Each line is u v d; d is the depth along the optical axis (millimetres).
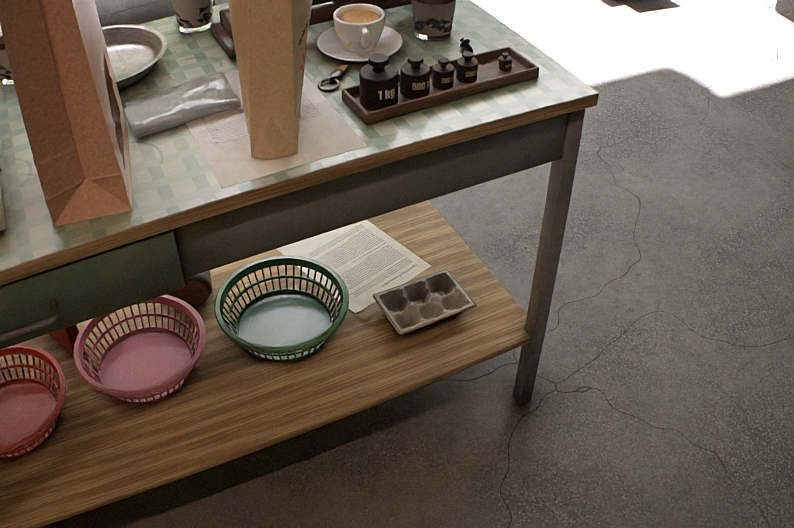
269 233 1128
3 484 1323
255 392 1505
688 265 2094
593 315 1958
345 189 1144
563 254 2124
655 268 2085
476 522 1537
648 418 1721
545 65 1298
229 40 1321
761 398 1751
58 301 1001
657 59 2971
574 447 1668
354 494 1587
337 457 1654
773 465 1609
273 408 1477
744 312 1961
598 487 1591
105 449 1395
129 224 991
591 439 1683
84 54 856
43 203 1025
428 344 1598
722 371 1816
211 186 1048
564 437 1689
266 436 1430
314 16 1347
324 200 1138
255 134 1076
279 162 1087
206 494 1577
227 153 1104
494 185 2345
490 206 2272
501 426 1713
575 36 3089
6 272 931
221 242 1097
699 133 2583
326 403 1488
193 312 1553
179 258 1060
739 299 1996
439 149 1180
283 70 1022
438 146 1148
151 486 1349
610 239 2171
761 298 1998
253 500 1571
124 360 1551
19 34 825
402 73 1179
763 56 3051
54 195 965
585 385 1795
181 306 1572
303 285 1720
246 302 1681
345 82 1248
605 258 2113
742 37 3175
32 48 848
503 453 1661
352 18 1297
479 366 1840
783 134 2603
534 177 2377
